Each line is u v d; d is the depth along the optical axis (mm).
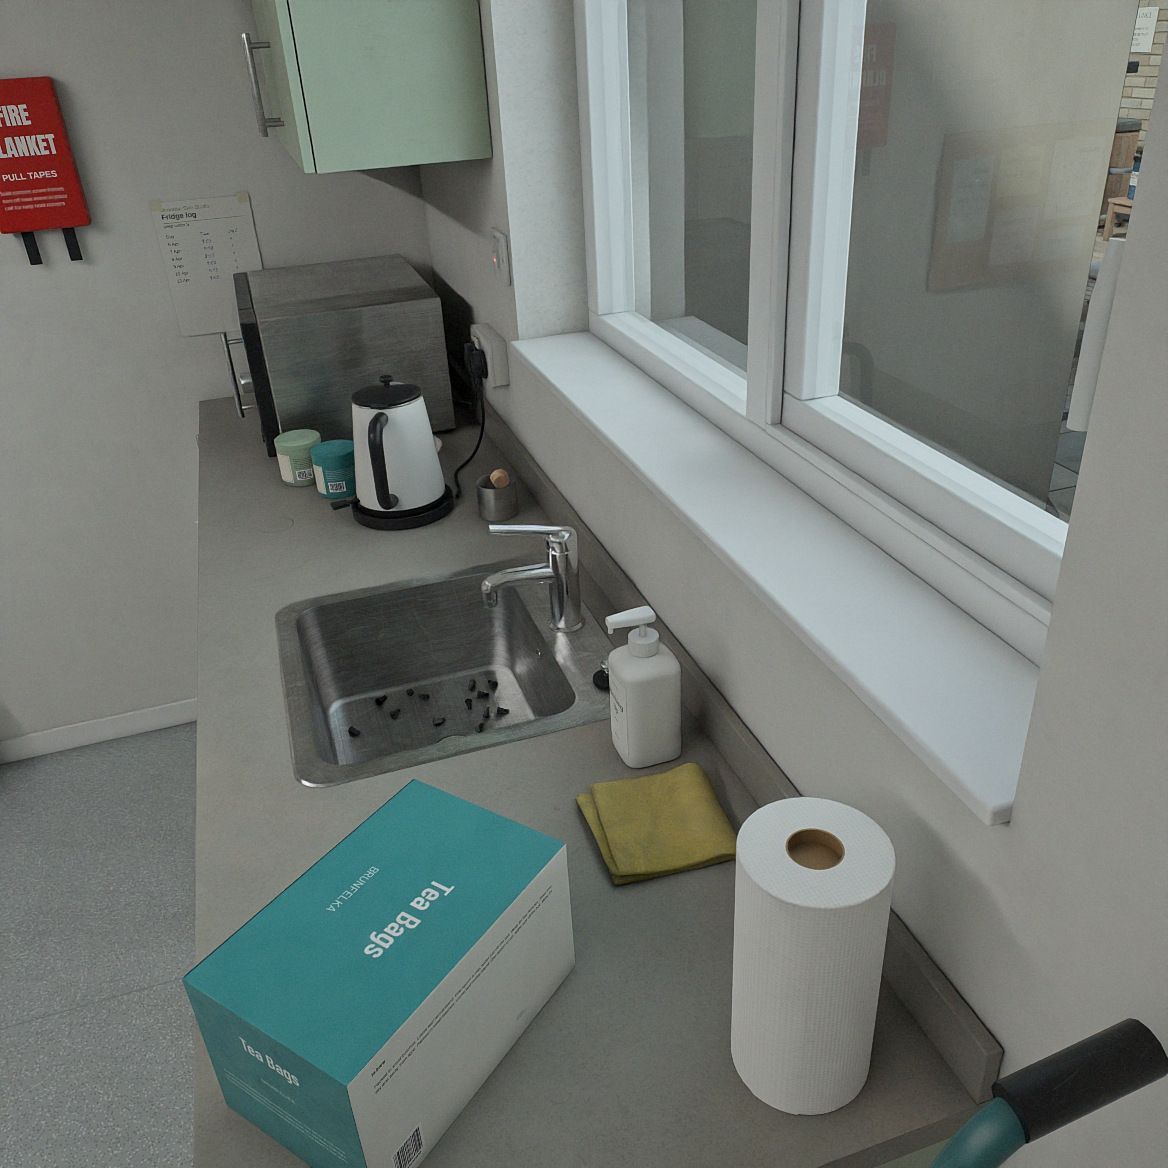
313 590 1579
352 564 1650
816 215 1074
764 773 1066
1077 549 592
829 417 1123
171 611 2677
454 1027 767
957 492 935
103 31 2077
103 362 2355
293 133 1681
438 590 1583
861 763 894
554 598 1407
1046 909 686
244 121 2228
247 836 1099
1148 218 501
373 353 2019
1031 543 846
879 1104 795
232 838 1098
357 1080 675
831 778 956
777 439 1208
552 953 880
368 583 1590
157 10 2090
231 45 2158
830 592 962
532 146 1649
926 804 805
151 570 2611
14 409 2340
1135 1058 547
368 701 1596
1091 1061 547
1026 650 853
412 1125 748
